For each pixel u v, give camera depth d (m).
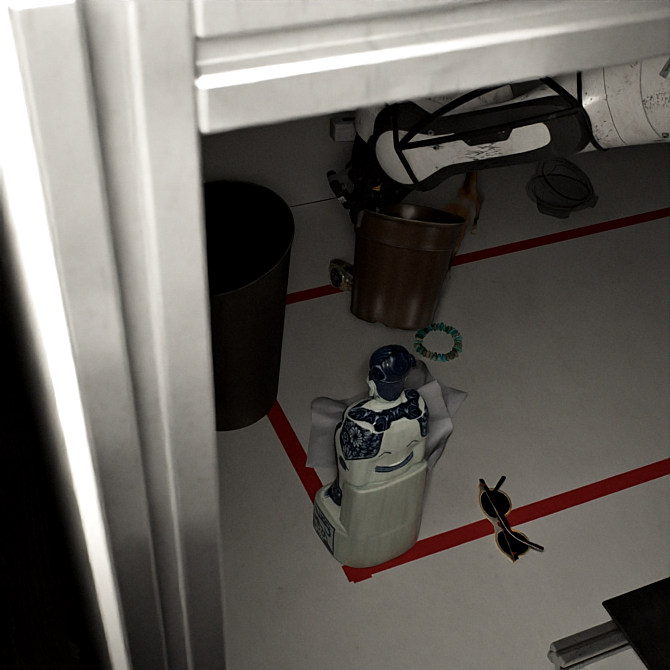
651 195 1.978
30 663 2.056
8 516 2.332
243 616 1.224
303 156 1.828
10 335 0.860
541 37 0.267
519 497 1.385
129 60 0.229
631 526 1.355
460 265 1.778
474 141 0.990
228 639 1.200
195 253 0.268
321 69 0.246
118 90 0.239
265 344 1.356
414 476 1.211
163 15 0.222
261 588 1.255
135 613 0.364
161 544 0.359
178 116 0.239
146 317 0.288
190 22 0.226
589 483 1.409
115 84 0.237
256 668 1.173
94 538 0.328
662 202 1.961
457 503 1.372
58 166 0.235
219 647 0.402
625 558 1.315
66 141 0.232
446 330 1.632
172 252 0.265
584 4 0.277
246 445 1.434
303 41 0.250
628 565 1.307
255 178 1.818
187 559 0.355
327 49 0.251
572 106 0.912
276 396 1.497
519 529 1.343
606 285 1.753
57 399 0.287
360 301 1.401
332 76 0.249
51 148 0.232
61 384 0.279
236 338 1.298
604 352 1.620
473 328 1.650
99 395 0.288
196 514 0.341
